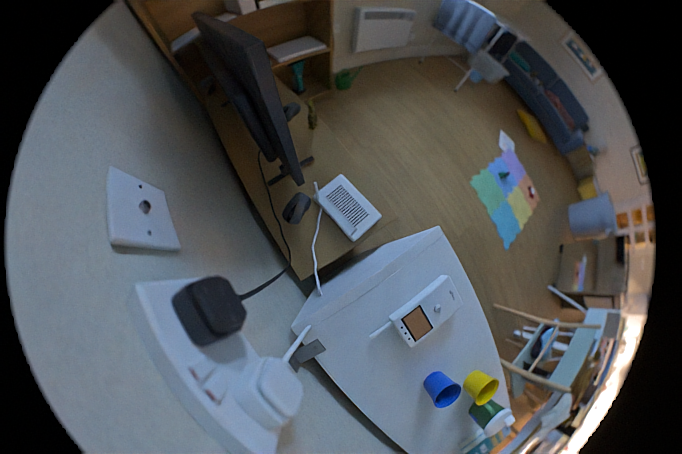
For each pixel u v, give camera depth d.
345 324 0.266
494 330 0.955
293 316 0.385
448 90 1.181
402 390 0.251
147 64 0.178
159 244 0.128
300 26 0.636
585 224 0.785
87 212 0.059
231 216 0.393
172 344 0.075
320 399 0.226
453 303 0.245
